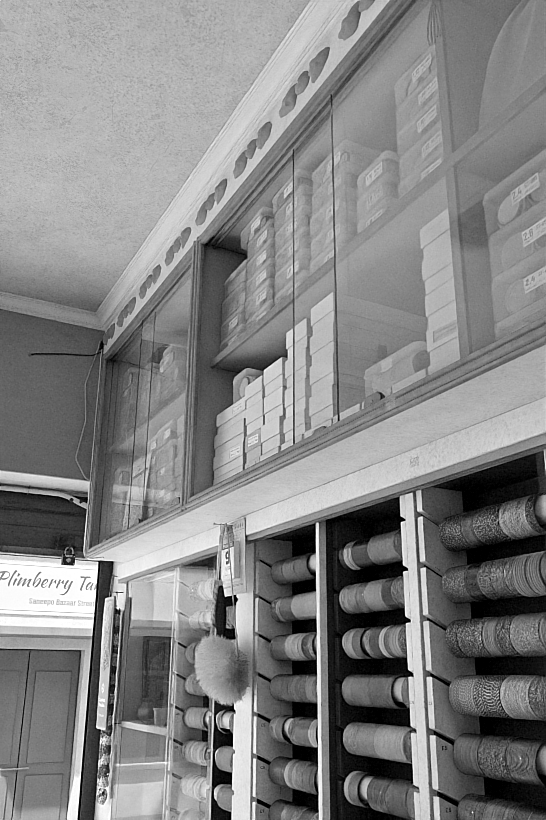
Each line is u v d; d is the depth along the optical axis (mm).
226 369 2194
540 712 1183
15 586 7238
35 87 1935
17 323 3025
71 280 2884
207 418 2122
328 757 1628
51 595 7371
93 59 1846
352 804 1606
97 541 2895
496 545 1480
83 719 7199
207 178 2243
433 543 1450
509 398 1185
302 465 1571
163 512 2169
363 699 1590
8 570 7249
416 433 1359
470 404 1212
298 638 1864
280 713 1944
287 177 1986
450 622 1416
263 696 1935
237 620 2094
